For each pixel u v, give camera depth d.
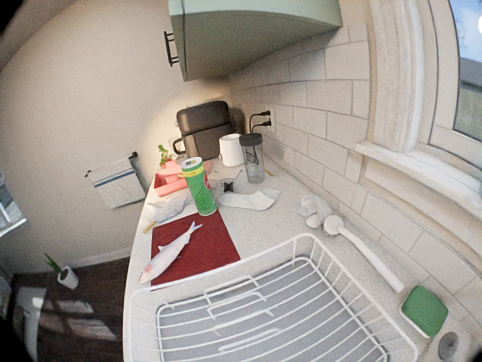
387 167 0.249
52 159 0.688
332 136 0.375
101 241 1.153
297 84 0.427
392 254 0.262
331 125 0.365
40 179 0.656
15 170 0.439
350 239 0.299
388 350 0.105
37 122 0.505
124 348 0.139
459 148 0.137
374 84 0.226
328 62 0.293
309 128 0.452
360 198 0.340
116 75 0.737
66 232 0.931
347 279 0.257
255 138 0.522
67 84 0.564
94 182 0.892
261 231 0.417
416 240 0.202
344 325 0.179
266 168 0.721
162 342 0.173
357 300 0.212
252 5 0.160
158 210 0.528
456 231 0.119
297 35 0.292
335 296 0.232
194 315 0.232
